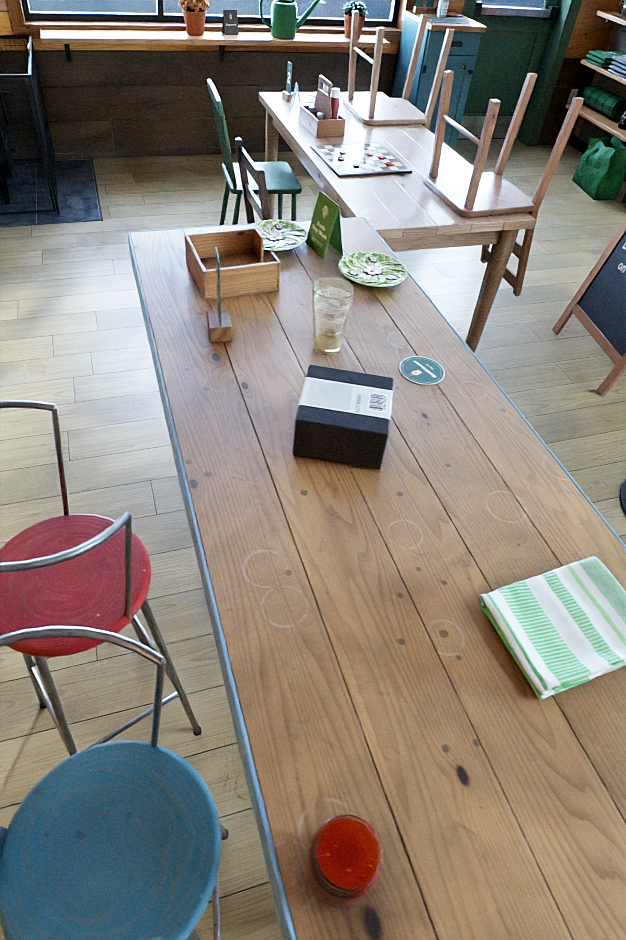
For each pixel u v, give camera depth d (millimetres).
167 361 1286
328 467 1111
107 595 1223
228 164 3298
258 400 1223
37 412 2653
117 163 4566
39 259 3529
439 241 2673
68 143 4465
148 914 872
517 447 1189
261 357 1321
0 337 2996
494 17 4859
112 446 2548
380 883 676
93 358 2939
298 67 4564
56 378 2817
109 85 4283
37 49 4009
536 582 957
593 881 692
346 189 2714
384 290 1556
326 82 3048
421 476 1115
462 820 726
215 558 957
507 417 1249
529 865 698
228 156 3191
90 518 1348
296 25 4249
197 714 1820
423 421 1220
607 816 741
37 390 2750
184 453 1107
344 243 1715
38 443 2527
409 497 1077
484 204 2655
